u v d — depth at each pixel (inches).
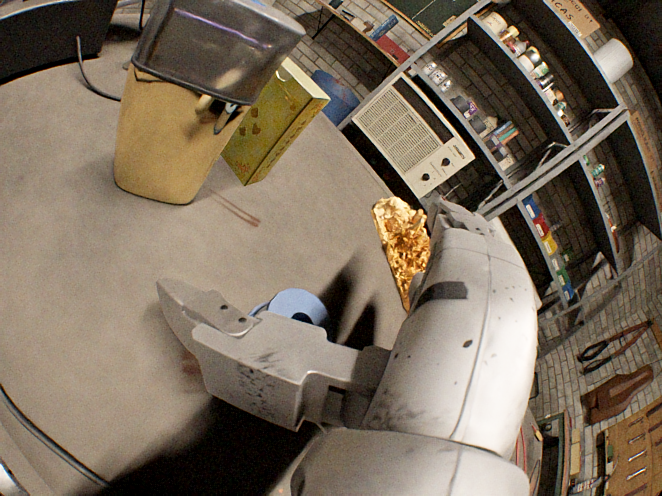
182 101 3.70
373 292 9.76
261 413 2.72
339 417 2.81
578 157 35.06
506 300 2.14
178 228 5.94
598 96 31.11
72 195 4.12
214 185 7.35
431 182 50.72
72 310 3.32
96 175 4.77
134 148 4.23
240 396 2.71
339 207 11.10
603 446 25.15
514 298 2.15
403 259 11.23
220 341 2.64
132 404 3.35
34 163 3.37
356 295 9.06
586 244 52.89
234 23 2.82
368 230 11.71
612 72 23.20
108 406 2.98
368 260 10.56
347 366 2.58
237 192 7.83
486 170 62.13
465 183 65.06
